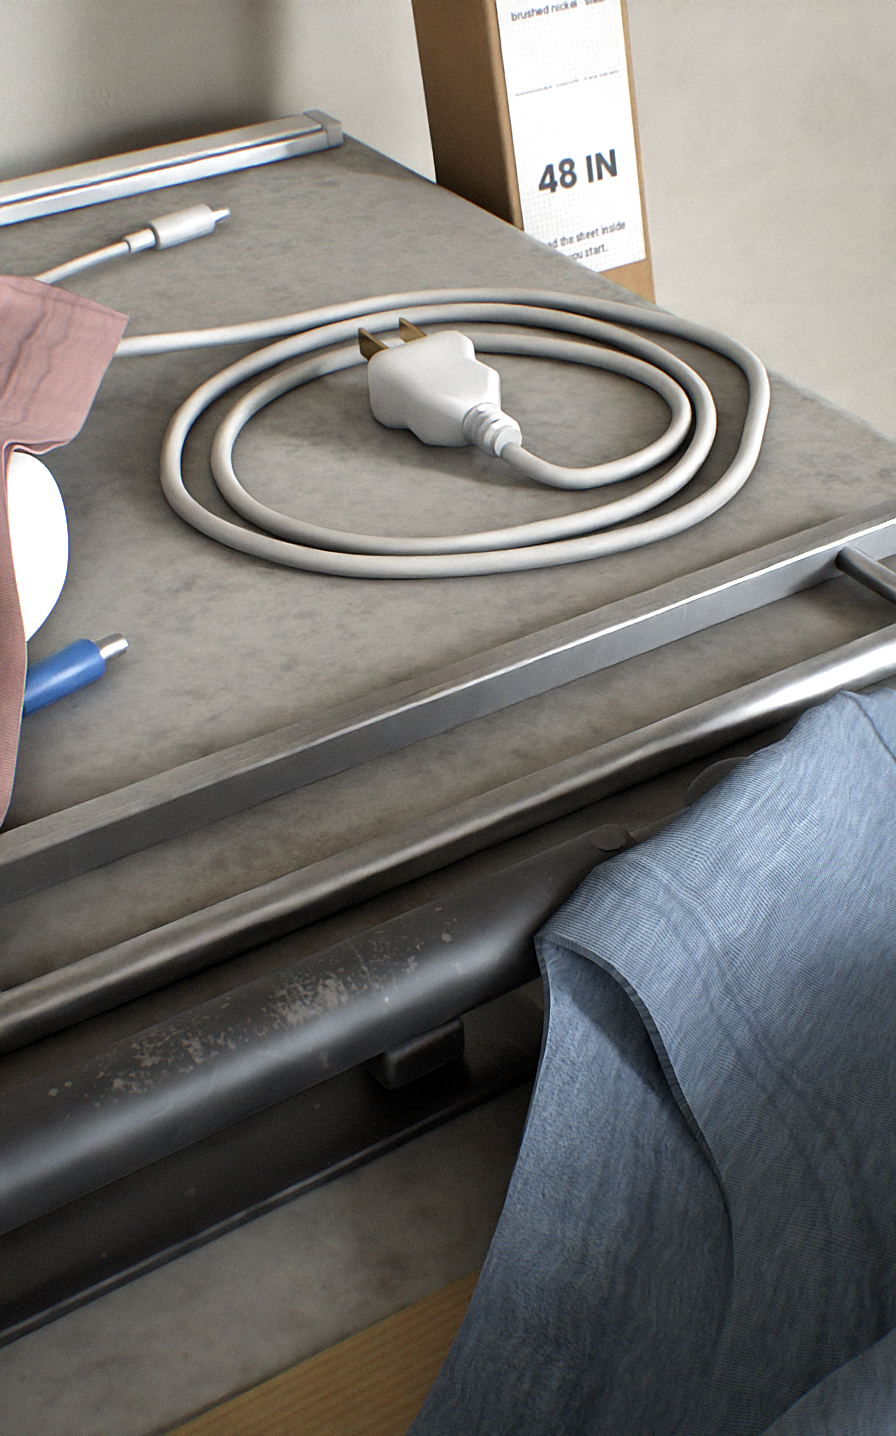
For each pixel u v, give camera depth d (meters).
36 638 0.462
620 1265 0.303
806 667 0.426
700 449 0.518
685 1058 0.328
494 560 0.476
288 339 0.579
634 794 0.408
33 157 0.739
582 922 0.331
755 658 0.447
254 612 0.468
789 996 0.346
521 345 0.575
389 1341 0.298
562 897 0.338
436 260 0.637
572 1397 0.286
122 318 0.550
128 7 0.733
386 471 0.523
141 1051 0.308
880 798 0.381
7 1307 0.303
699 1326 0.296
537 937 0.332
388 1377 0.293
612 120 0.696
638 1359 0.291
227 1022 0.313
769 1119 0.326
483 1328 0.294
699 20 0.873
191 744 0.426
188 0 0.744
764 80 0.908
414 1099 0.336
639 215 0.714
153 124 0.759
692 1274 0.303
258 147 0.708
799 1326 0.293
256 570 0.484
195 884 0.388
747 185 0.931
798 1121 0.325
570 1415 0.284
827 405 0.549
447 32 0.684
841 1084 0.332
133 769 0.419
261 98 0.778
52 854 0.385
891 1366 0.252
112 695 0.442
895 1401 0.247
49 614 0.470
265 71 0.774
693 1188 0.316
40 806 0.410
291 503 0.510
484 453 0.530
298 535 0.490
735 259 0.948
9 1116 0.298
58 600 0.475
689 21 0.870
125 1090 0.303
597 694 0.437
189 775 0.405
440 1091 0.338
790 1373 0.286
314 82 0.787
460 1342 0.292
